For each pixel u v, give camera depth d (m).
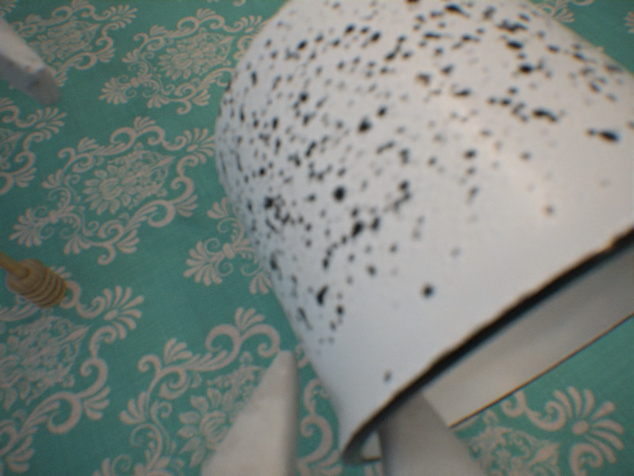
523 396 0.227
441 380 0.127
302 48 0.088
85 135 0.343
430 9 0.083
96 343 0.262
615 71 0.078
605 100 0.069
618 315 0.121
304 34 0.089
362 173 0.074
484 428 0.221
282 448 0.077
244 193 0.100
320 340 0.083
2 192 0.323
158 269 0.281
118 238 0.295
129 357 0.256
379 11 0.085
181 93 0.354
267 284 0.269
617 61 0.327
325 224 0.078
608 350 0.233
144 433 0.236
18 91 0.374
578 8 0.357
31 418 0.245
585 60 0.077
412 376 0.062
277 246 0.090
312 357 0.090
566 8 0.358
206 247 0.286
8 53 0.093
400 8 0.084
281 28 0.093
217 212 0.297
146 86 0.362
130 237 0.295
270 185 0.090
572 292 0.127
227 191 0.115
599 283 0.122
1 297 0.283
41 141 0.344
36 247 0.298
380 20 0.084
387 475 0.075
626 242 0.054
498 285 0.058
